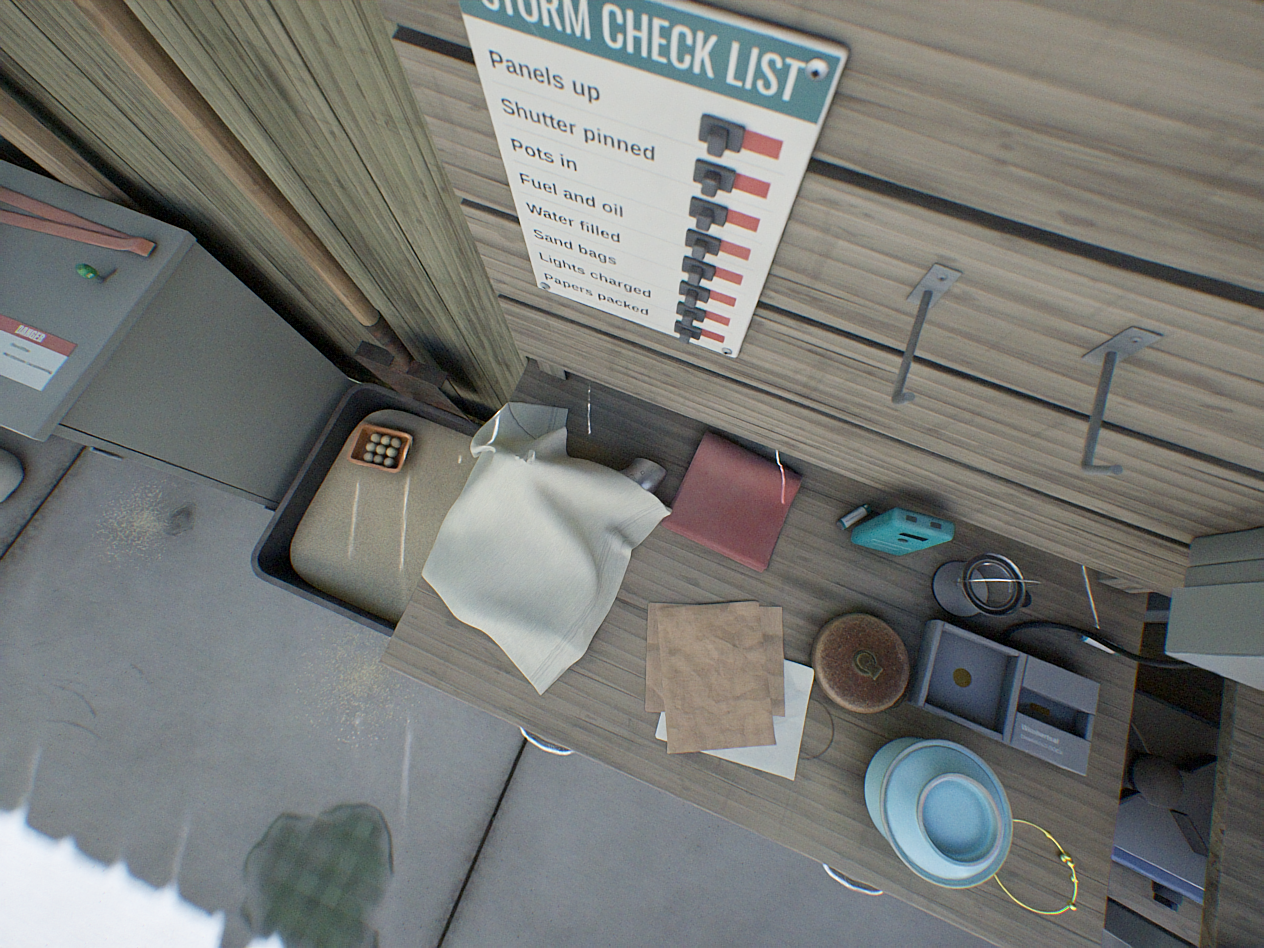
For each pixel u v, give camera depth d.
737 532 0.778
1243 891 0.608
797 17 0.261
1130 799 0.895
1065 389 0.418
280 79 0.632
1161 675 1.043
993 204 0.307
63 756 1.483
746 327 0.494
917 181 0.312
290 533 1.472
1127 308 0.335
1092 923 0.659
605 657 0.739
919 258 0.360
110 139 0.938
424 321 1.137
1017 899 0.665
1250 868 0.614
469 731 1.496
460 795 1.454
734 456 0.792
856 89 0.280
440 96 0.392
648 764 0.704
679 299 0.492
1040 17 0.229
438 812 1.444
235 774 1.469
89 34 0.699
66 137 0.997
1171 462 0.449
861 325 0.441
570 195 0.422
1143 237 0.294
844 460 0.680
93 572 1.613
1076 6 0.222
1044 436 0.481
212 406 1.199
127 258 0.988
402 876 1.405
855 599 0.759
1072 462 0.500
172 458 1.155
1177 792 0.909
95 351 0.939
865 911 1.384
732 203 0.368
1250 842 0.621
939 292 0.376
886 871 0.672
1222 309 0.314
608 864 1.411
